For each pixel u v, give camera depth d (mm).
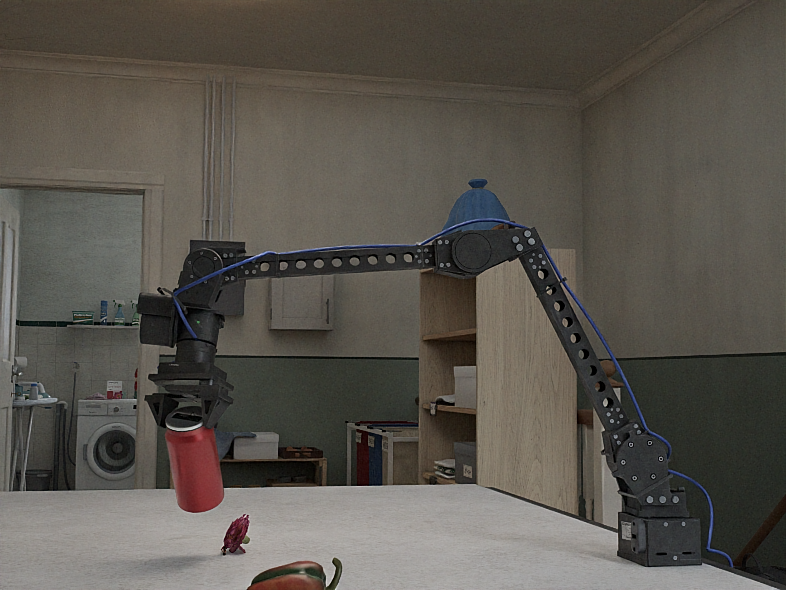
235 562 1480
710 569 1453
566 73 5719
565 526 1864
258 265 1511
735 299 4468
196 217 5605
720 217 4606
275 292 5517
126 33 5104
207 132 5627
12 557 1507
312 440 5644
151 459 5429
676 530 1479
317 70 5698
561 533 1779
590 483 3504
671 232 5043
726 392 4519
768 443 4200
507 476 3461
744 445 4370
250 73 5687
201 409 1481
